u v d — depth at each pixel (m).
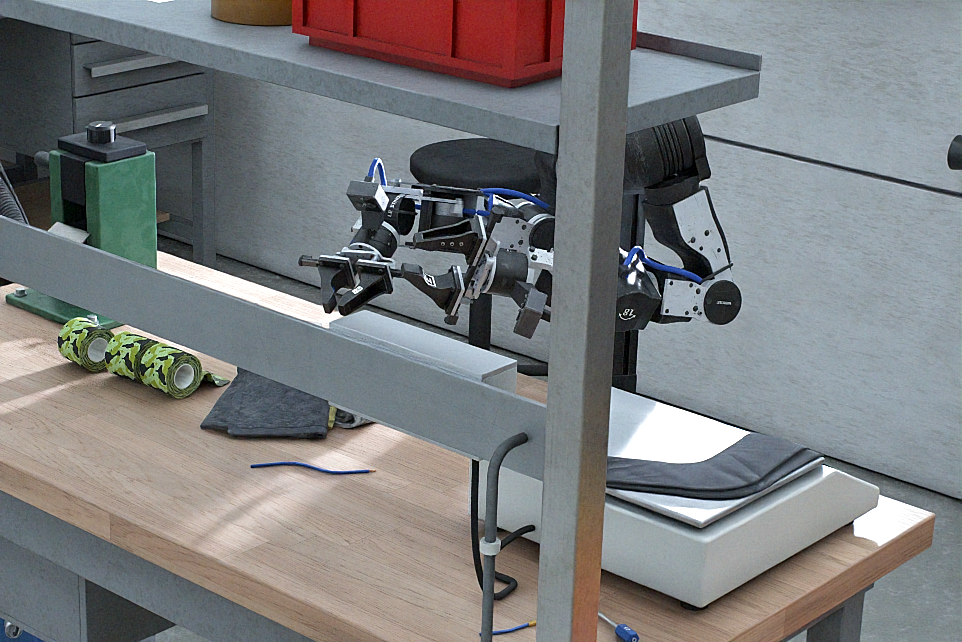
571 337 1.705
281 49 1.893
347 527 2.161
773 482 2.055
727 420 4.772
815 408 4.601
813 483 2.100
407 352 1.879
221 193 5.759
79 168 2.688
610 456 2.096
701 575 1.976
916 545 2.223
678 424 2.194
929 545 2.248
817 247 4.497
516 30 1.746
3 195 3.236
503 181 4.529
